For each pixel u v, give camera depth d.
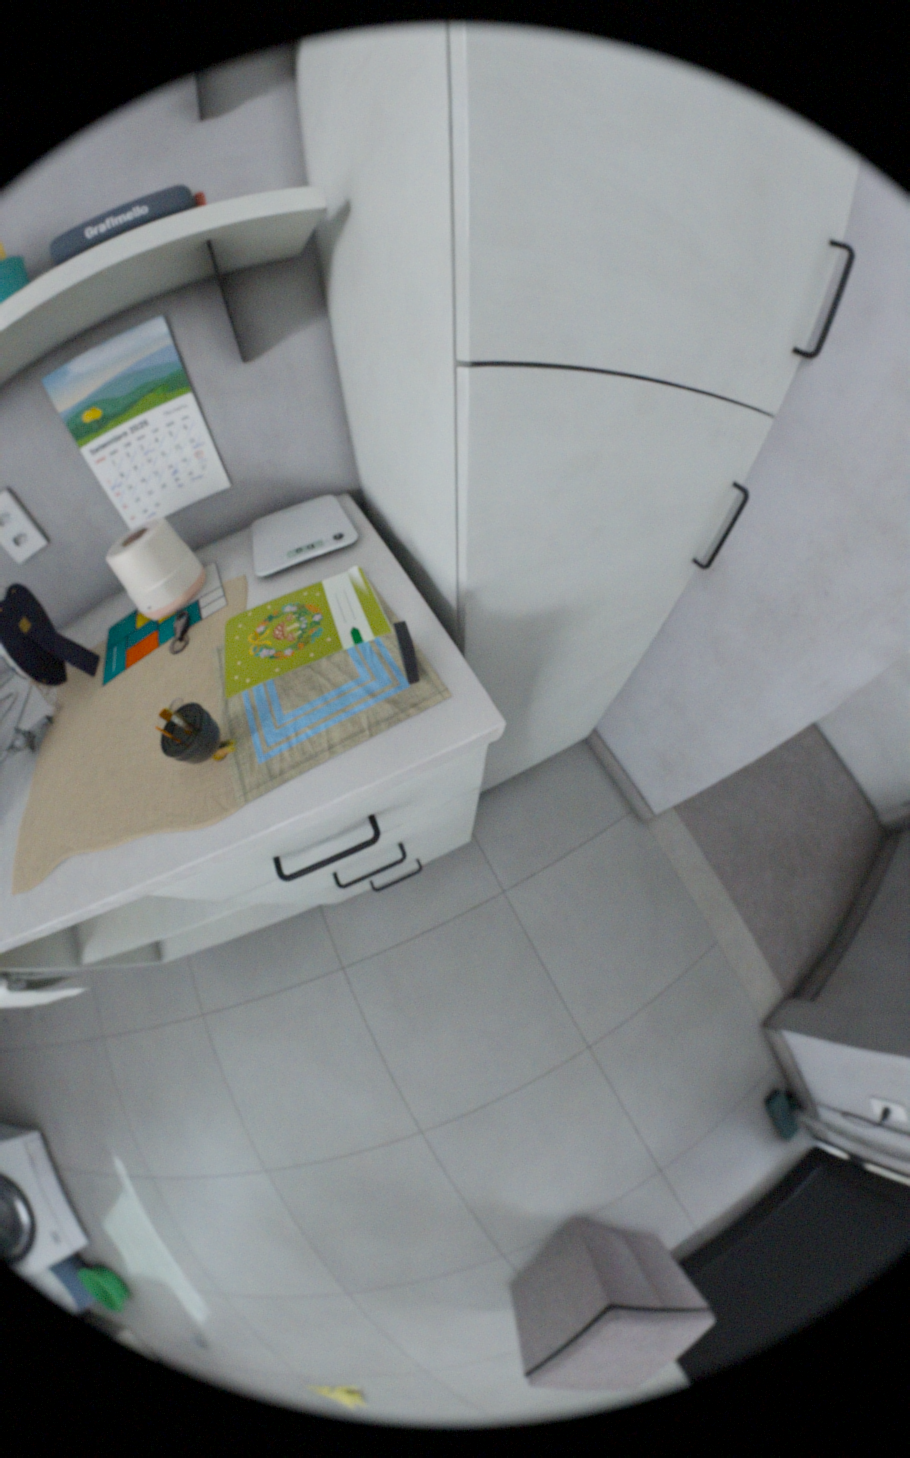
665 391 0.219
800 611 0.416
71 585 0.407
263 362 0.330
